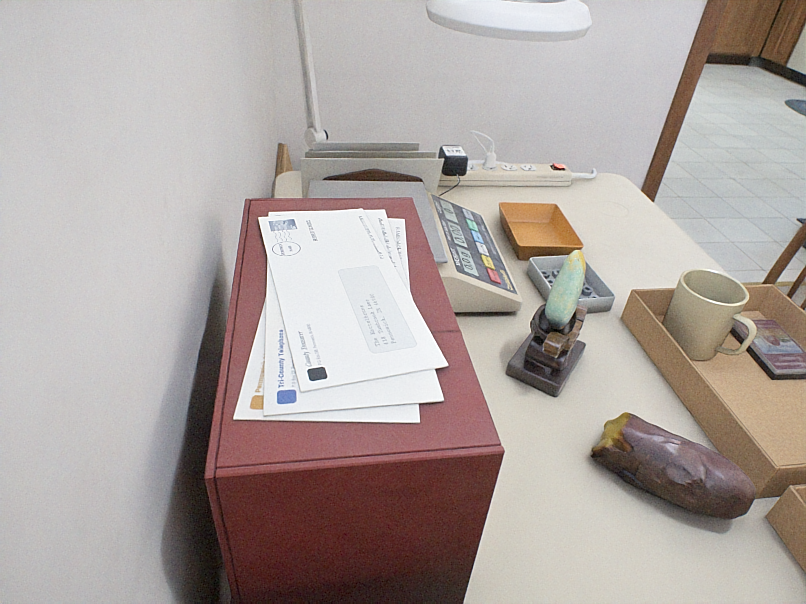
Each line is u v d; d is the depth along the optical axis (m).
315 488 0.305
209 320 0.496
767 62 5.444
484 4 0.638
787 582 0.511
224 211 0.597
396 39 1.499
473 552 0.373
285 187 1.074
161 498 0.331
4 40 0.175
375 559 0.359
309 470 0.295
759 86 4.925
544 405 0.666
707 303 0.690
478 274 0.776
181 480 0.380
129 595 0.272
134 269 0.294
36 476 0.187
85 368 0.229
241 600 0.365
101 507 0.241
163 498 0.336
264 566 0.344
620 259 0.947
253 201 0.524
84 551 0.223
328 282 0.422
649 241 1.004
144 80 0.322
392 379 0.347
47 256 0.199
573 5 0.669
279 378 0.341
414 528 0.345
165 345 0.350
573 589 0.492
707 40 1.606
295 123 1.595
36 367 0.189
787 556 0.531
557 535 0.532
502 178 1.134
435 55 1.537
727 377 0.722
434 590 0.397
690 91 1.692
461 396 0.343
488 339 0.756
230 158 0.652
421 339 0.377
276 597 0.369
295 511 0.315
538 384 0.680
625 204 1.119
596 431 0.639
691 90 1.691
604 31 1.562
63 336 0.210
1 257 0.170
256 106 0.984
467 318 0.789
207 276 0.492
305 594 0.372
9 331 0.173
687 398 0.675
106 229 0.256
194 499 0.417
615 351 0.754
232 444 0.303
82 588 0.220
